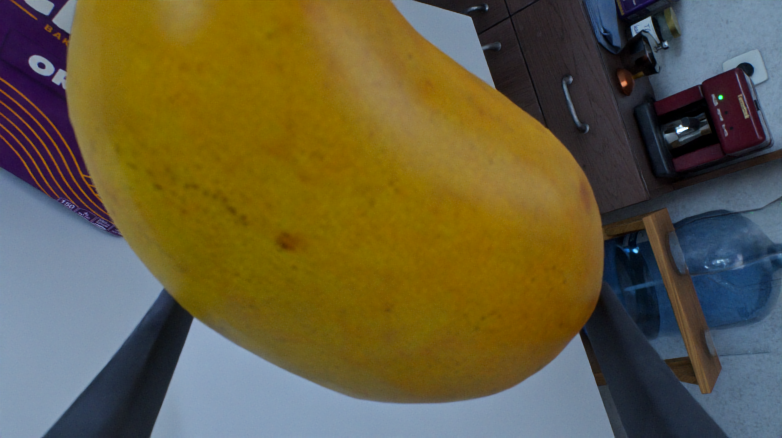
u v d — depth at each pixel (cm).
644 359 10.5
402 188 7.7
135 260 45.7
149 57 6.6
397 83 7.6
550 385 91.9
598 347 12.0
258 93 6.7
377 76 7.4
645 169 122.3
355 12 7.1
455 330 9.0
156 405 10.2
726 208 145.4
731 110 116.3
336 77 7.0
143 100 6.8
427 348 9.2
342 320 8.7
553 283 9.4
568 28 121.8
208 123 6.8
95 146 7.5
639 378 10.3
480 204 8.2
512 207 8.5
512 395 82.5
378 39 7.4
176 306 11.2
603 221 163.8
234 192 7.2
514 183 8.6
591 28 121.0
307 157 7.2
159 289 46.5
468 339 9.2
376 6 7.5
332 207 7.5
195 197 7.3
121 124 7.0
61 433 8.5
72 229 42.7
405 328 8.8
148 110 6.8
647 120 124.9
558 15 122.7
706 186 147.3
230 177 7.1
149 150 7.0
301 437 53.0
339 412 57.3
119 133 7.1
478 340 9.2
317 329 8.9
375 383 10.1
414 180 7.8
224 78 6.6
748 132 114.8
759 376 146.4
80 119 7.4
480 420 74.9
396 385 10.1
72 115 7.7
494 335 9.3
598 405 103.4
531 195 8.8
